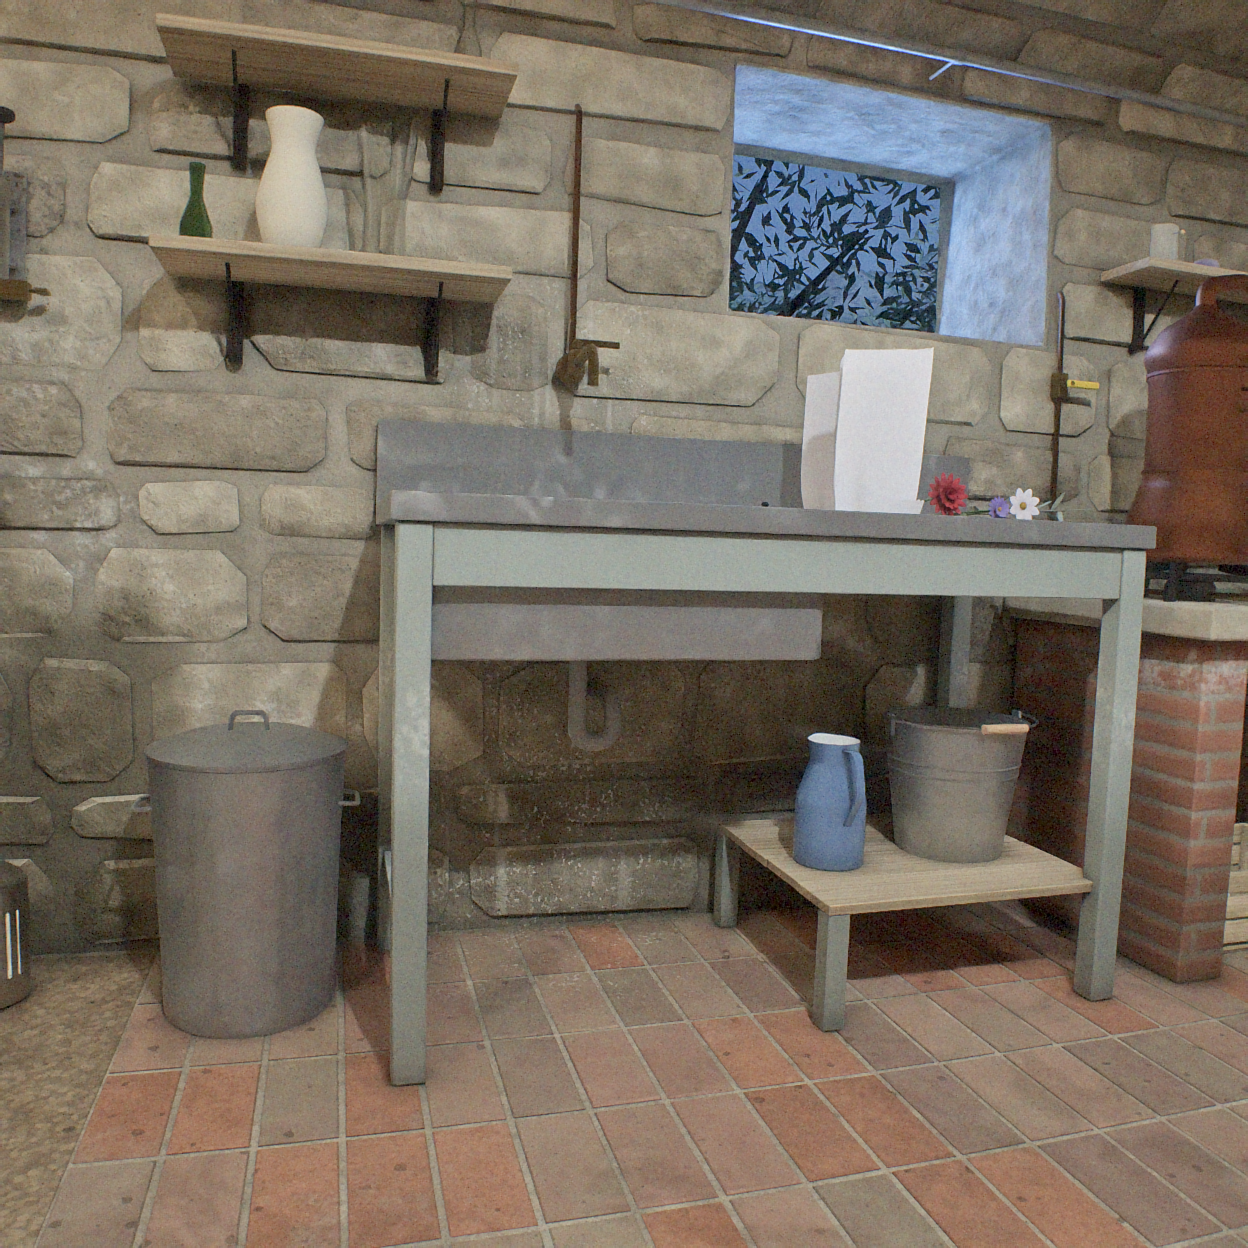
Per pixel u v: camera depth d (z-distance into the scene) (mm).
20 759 1791
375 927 1993
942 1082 1485
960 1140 1333
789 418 2156
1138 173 2340
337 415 1901
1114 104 2329
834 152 2524
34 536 1771
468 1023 1633
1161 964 1883
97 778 1823
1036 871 1826
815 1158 1288
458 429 1928
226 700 1871
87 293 1753
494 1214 1159
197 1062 1469
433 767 1992
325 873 1626
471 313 1955
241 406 1838
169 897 1547
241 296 1808
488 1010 1683
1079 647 2122
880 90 2167
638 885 2123
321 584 1899
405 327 1907
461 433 1930
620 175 1997
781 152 2539
